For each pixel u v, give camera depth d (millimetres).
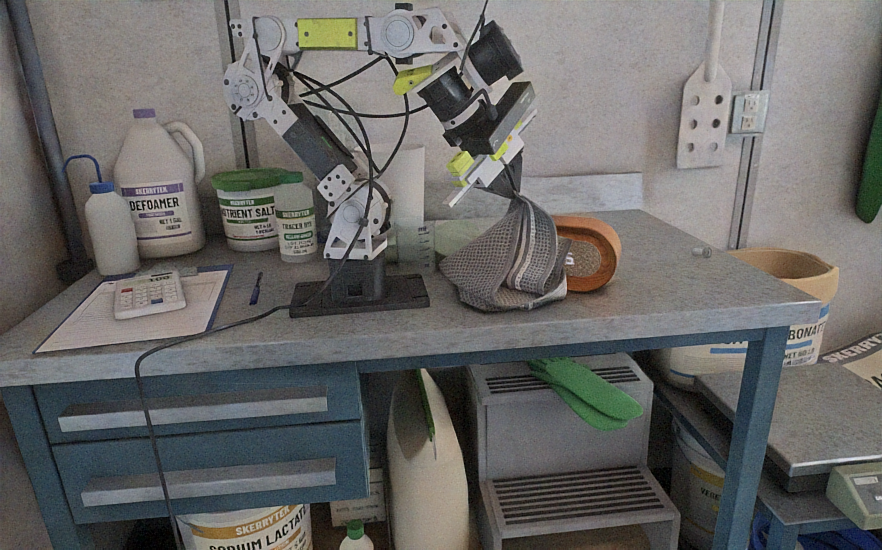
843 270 1550
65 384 797
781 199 1461
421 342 787
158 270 1032
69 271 1270
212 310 866
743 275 942
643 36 1293
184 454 853
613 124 1353
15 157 1146
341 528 1410
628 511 1152
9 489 1059
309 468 859
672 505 1175
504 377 1264
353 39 741
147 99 1230
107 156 1259
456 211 1355
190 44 1203
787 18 1313
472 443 1319
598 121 1347
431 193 1334
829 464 1003
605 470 1271
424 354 794
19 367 740
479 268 865
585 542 1343
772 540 1017
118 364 753
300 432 861
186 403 801
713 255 1045
